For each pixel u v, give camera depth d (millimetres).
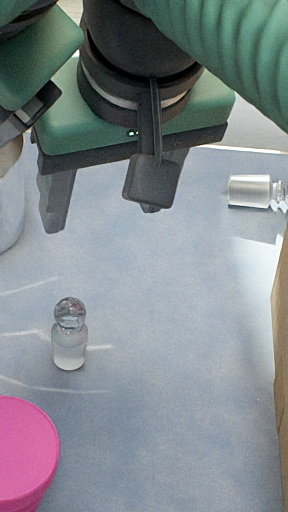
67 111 701
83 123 700
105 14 625
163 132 730
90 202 1144
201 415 1017
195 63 679
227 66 494
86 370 1036
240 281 1100
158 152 639
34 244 1111
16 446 881
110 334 1059
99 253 1109
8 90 588
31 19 544
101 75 665
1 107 610
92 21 638
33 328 1058
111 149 731
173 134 738
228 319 1075
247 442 1005
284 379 985
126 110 688
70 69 713
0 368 1033
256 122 1206
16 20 541
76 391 1024
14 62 586
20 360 1038
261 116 1199
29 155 1173
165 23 550
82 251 1110
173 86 665
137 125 666
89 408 1015
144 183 647
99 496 969
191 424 1012
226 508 969
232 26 485
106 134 712
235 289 1095
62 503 964
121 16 625
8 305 1071
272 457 998
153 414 1015
